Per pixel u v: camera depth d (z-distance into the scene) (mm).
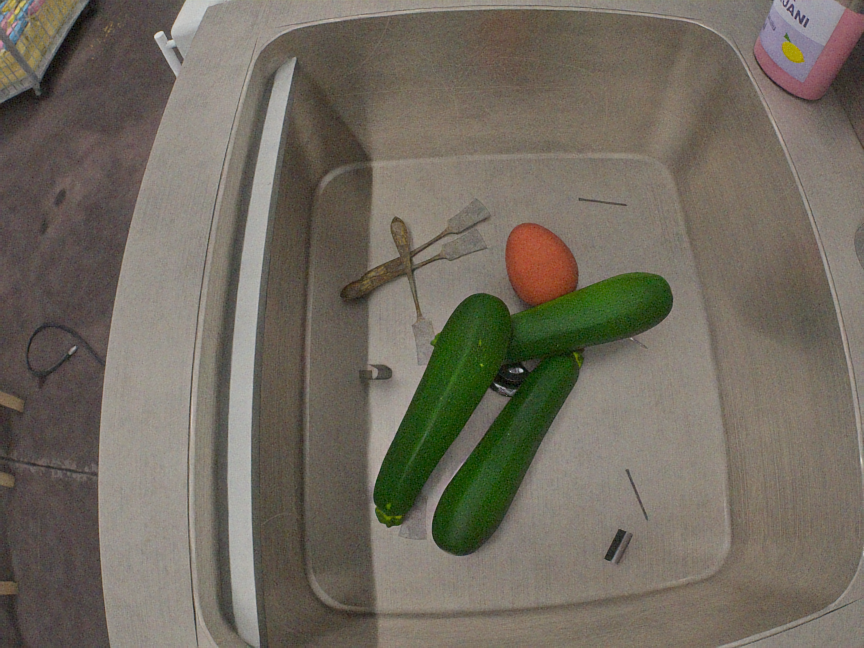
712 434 432
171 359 268
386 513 395
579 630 299
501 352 390
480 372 383
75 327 1235
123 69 1605
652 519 410
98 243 1325
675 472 423
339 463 438
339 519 421
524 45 393
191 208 301
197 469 251
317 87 426
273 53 365
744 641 204
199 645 213
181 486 244
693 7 358
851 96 305
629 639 258
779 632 203
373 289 491
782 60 302
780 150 310
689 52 384
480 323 383
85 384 1177
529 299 448
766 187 338
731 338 418
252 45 352
